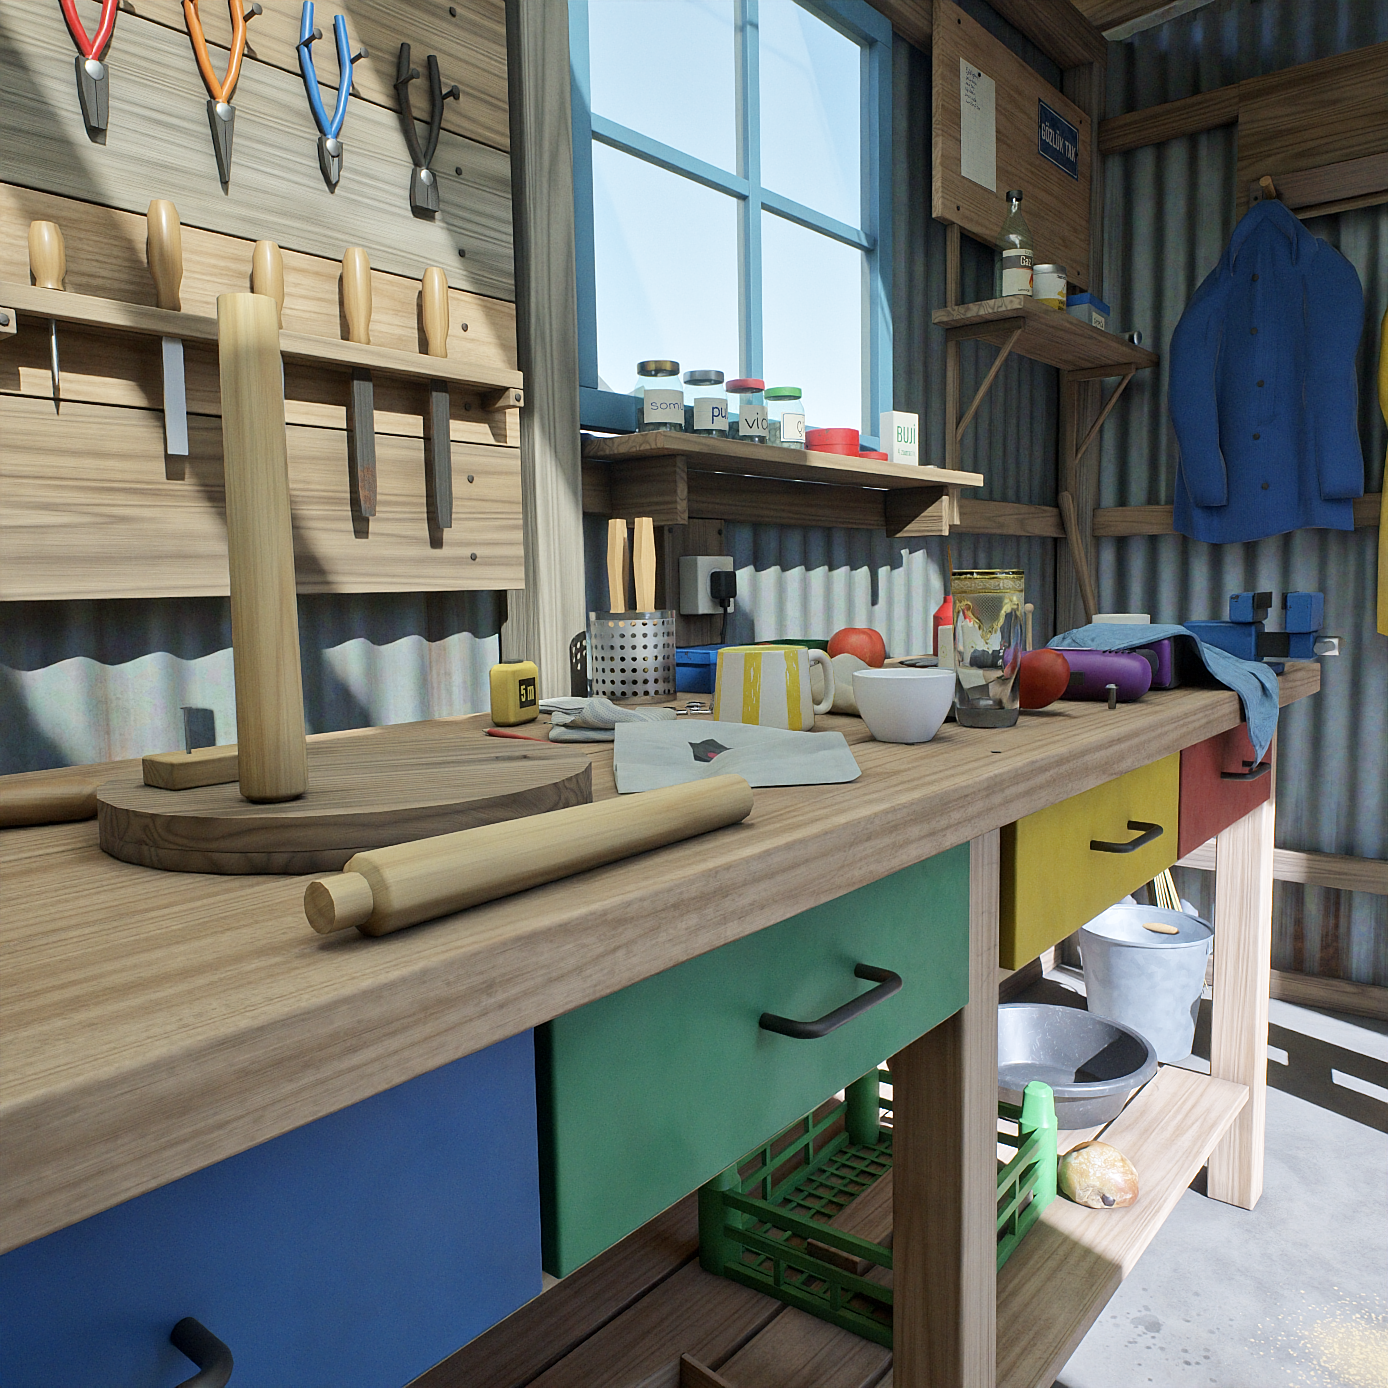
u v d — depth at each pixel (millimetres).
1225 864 1758
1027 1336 1193
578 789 685
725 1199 1293
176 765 646
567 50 1373
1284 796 2640
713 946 574
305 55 1096
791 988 704
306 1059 394
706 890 567
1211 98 2560
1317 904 2614
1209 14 2598
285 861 571
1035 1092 1439
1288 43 2512
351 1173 458
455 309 1267
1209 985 2757
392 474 1212
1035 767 888
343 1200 455
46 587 950
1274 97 2476
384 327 1196
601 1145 574
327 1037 400
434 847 484
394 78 1191
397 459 1216
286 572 601
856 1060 771
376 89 1174
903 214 2189
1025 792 875
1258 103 2497
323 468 1148
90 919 501
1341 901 2595
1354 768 2547
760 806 720
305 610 1227
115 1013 387
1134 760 1074
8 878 576
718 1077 649
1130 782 1190
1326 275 2368
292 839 570
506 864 506
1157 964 2273
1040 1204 1416
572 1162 558
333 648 1268
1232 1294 1578
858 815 687
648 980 596
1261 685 1437
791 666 1034
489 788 638
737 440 1480
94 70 946
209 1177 410
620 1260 1341
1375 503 2424
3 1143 320
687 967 622
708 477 1672
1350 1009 2559
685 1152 628
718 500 1693
